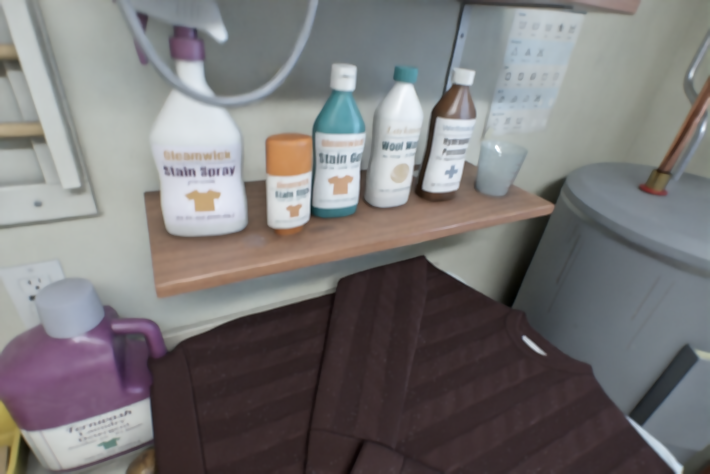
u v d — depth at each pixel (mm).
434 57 669
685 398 679
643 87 1026
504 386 613
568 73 856
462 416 559
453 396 587
